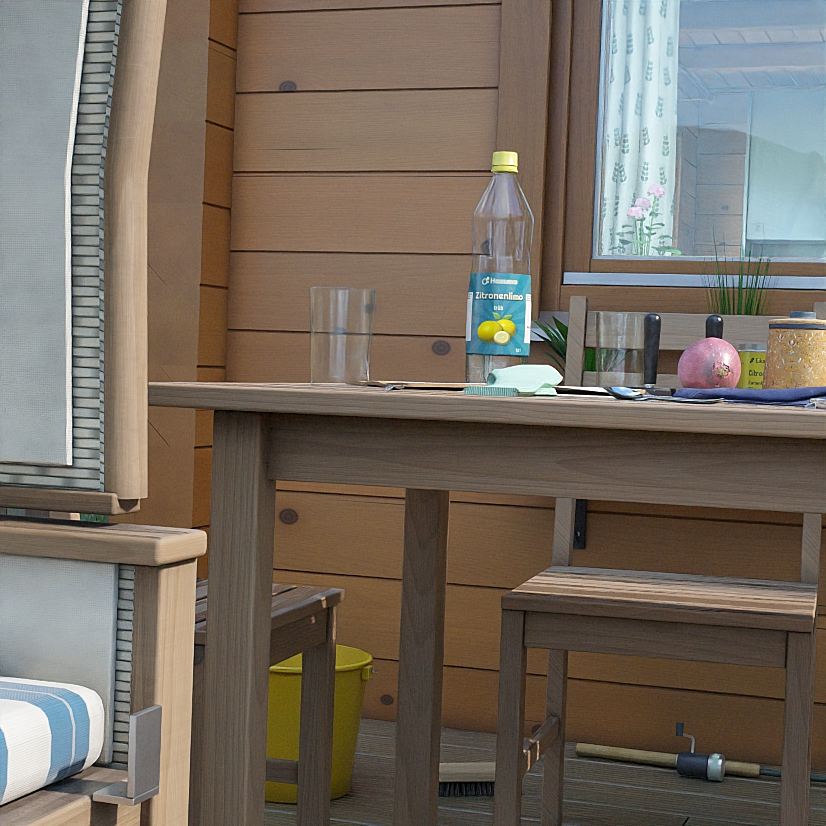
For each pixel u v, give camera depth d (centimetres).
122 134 127.7
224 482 163.7
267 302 356.5
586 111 337.1
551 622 225.0
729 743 325.0
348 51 349.6
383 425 161.2
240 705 163.5
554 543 264.1
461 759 316.2
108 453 128.3
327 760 225.7
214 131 349.5
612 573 257.1
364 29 348.4
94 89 128.4
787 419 142.1
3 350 130.4
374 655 349.4
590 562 333.7
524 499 338.1
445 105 342.7
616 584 243.0
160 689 125.7
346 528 351.2
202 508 352.1
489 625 340.9
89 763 123.6
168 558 123.8
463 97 341.4
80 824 117.1
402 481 160.7
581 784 300.8
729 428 143.6
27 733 114.9
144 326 129.1
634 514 331.0
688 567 327.2
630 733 331.5
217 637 164.2
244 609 163.2
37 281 129.3
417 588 225.7
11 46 129.8
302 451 163.8
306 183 353.2
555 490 156.0
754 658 217.9
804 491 149.0
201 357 348.4
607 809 284.1
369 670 283.6
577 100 337.7
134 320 128.4
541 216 334.3
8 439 130.3
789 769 216.5
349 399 154.3
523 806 284.0
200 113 345.8
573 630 224.2
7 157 130.0
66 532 125.4
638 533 330.4
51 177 128.7
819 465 148.6
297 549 355.0
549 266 338.2
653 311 331.3
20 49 129.5
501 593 340.0
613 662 332.4
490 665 341.0
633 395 162.8
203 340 349.0
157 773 120.7
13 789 113.5
